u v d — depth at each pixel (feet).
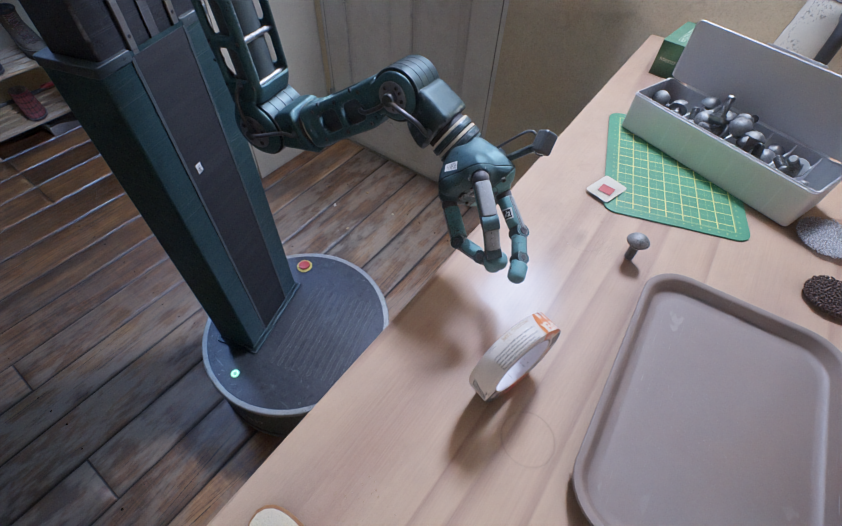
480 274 1.986
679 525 1.354
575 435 1.534
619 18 3.767
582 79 4.288
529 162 5.306
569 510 1.384
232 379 3.713
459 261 2.032
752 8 3.204
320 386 3.689
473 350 1.739
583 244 2.116
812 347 1.736
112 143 2.223
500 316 1.843
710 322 1.831
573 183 2.406
